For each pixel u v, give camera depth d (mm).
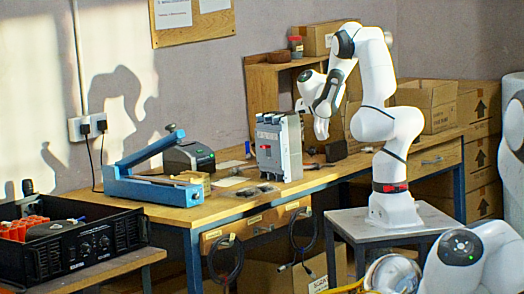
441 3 5688
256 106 4990
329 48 5162
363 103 3692
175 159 4370
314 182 4171
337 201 5632
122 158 4094
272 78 4892
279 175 4195
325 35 5130
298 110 4295
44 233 3518
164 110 4648
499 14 5480
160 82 4617
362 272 3580
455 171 5069
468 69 5656
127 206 3972
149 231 3628
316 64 5133
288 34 5224
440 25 5717
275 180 4217
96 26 4331
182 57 4703
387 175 3687
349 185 5609
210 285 4366
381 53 3697
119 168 4108
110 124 4427
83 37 4286
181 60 4700
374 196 3729
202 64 4799
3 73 4020
